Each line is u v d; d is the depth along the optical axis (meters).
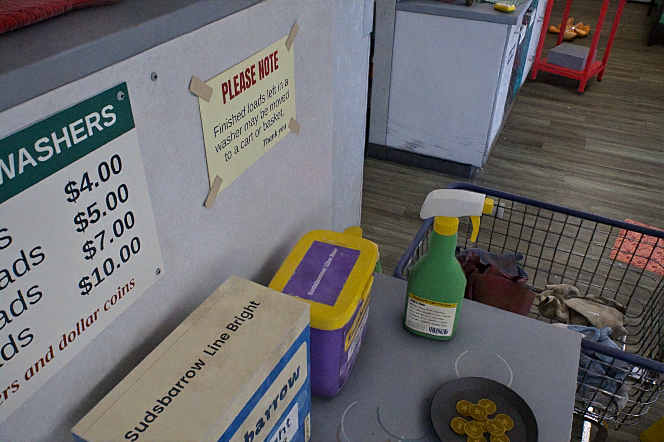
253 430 0.569
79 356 0.524
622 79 4.466
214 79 0.608
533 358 0.882
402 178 3.110
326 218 1.052
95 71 0.458
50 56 0.417
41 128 0.418
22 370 0.459
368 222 2.750
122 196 0.517
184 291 0.663
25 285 0.440
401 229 2.706
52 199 0.444
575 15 6.073
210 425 0.483
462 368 0.863
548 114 3.871
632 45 5.216
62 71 0.428
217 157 0.652
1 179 0.398
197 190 0.635
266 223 0.821
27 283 0.442
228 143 0.667
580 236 2.685
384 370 0.857
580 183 3.100
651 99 4.130
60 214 0.455
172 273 0.631
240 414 0.530
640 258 2.538
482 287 1.433
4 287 0.423
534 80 4.391
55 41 0.445
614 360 1.197
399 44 2.880
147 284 0.586
